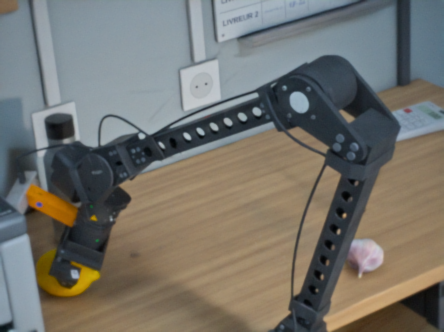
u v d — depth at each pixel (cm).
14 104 198.3
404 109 230.8
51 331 172.3
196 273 184.1
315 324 153.7
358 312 173.9
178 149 155.0
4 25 192.2
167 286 181.3
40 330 163.7
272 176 212.7
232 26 216.6
